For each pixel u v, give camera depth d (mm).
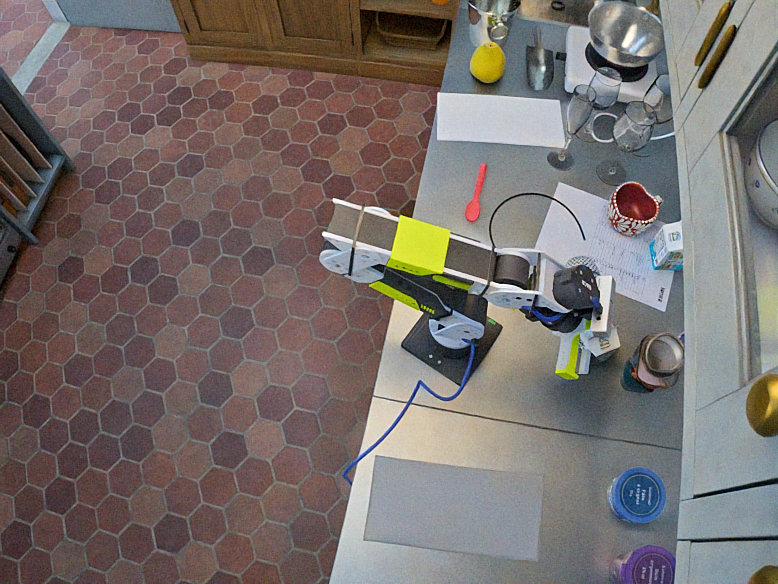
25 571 1683
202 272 2179
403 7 2238
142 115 2567
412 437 1004
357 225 776
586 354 871
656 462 963
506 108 1336
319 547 1725
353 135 2456
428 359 1053
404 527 931
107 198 2357
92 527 1753
